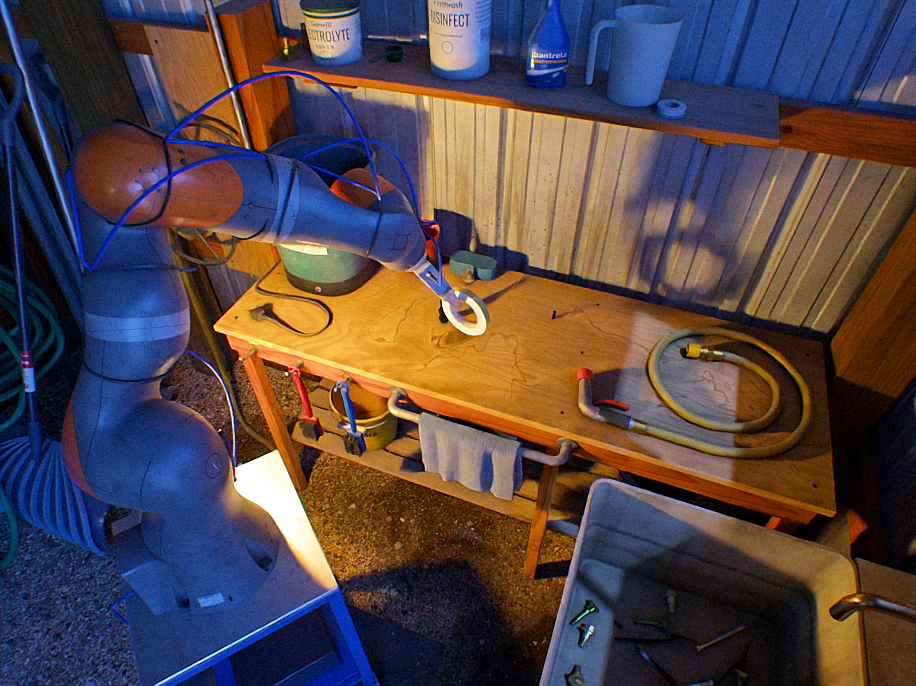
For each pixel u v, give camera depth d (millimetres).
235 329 1480
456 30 1092
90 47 1575
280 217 852
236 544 1029
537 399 1303
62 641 1749
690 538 1167
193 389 2470
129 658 1714
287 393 2447
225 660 1506
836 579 1056
